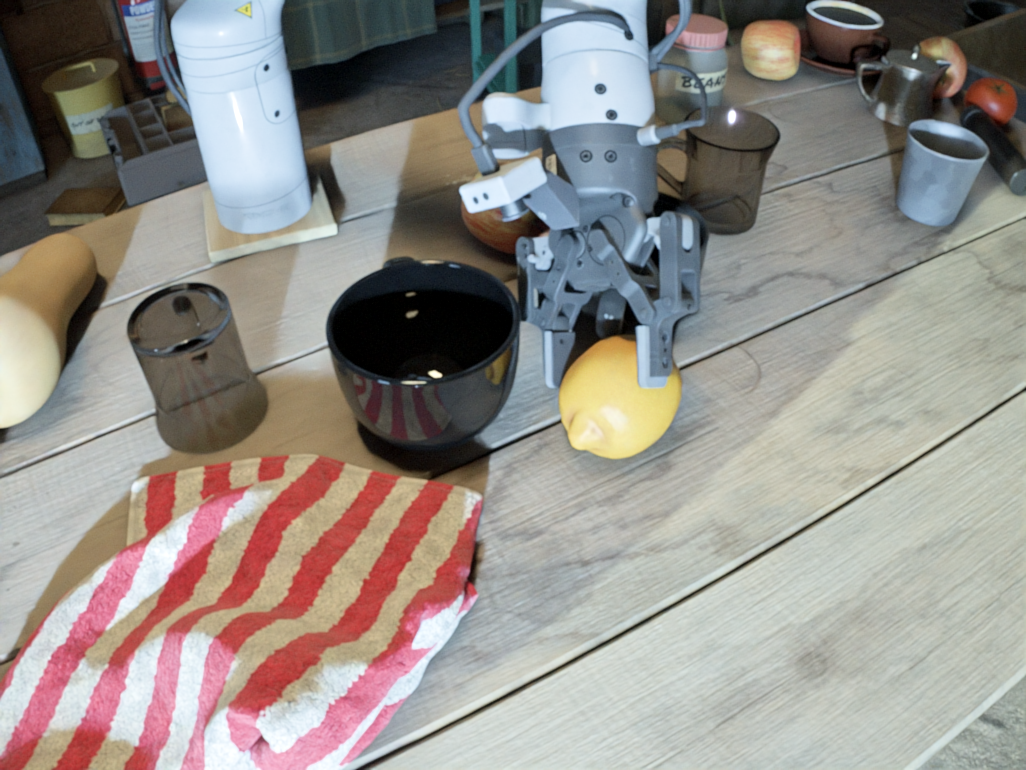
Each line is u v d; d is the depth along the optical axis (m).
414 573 0.472
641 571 0.500
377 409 0.509
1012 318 0.657
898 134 0.886
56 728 0.404
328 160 0.849
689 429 0.577
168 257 0.739
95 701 0.414
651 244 0.509
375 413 0.514
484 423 0.537
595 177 0.495
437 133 0.881
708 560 0.503
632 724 0.434
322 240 0.746
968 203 0.785
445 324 0.597
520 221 0.671
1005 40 1.672
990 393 0.596
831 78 0.989
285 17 2.220
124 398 0.614
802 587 0.488
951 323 0.653
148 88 2.725
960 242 0.738
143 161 2.134
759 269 0.703
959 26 3.272
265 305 0.684
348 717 0.386
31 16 2.355
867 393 0.598
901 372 0.613
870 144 0.866
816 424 0.578
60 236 0.666
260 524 0.492
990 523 0.513
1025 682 1.223
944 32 3.217
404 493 0.535
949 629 0.461
